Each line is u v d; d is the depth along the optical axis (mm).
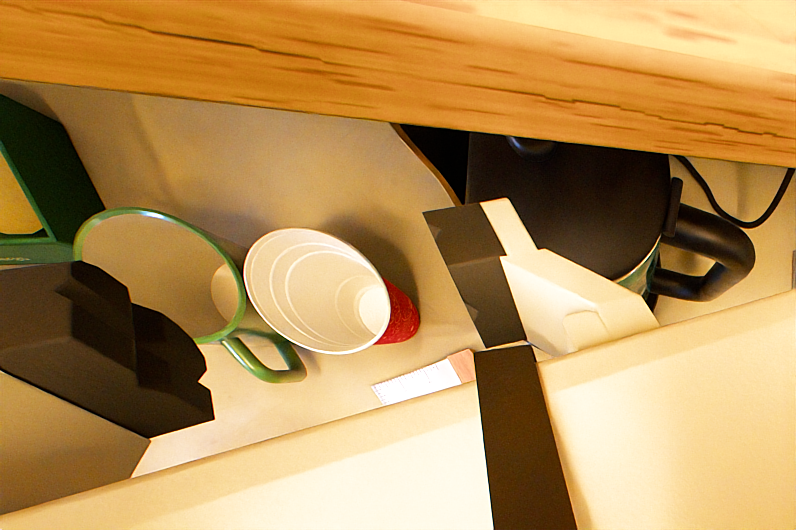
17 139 256
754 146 60
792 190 443
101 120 287
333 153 327
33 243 264
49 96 277
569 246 209
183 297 303
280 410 364
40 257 285
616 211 211
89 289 51
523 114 50
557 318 68
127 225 252
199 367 64
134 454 58
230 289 327
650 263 254
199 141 304
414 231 356
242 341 288
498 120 51
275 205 326
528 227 202
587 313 59
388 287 304
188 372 63
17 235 281
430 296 373
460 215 66
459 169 249
